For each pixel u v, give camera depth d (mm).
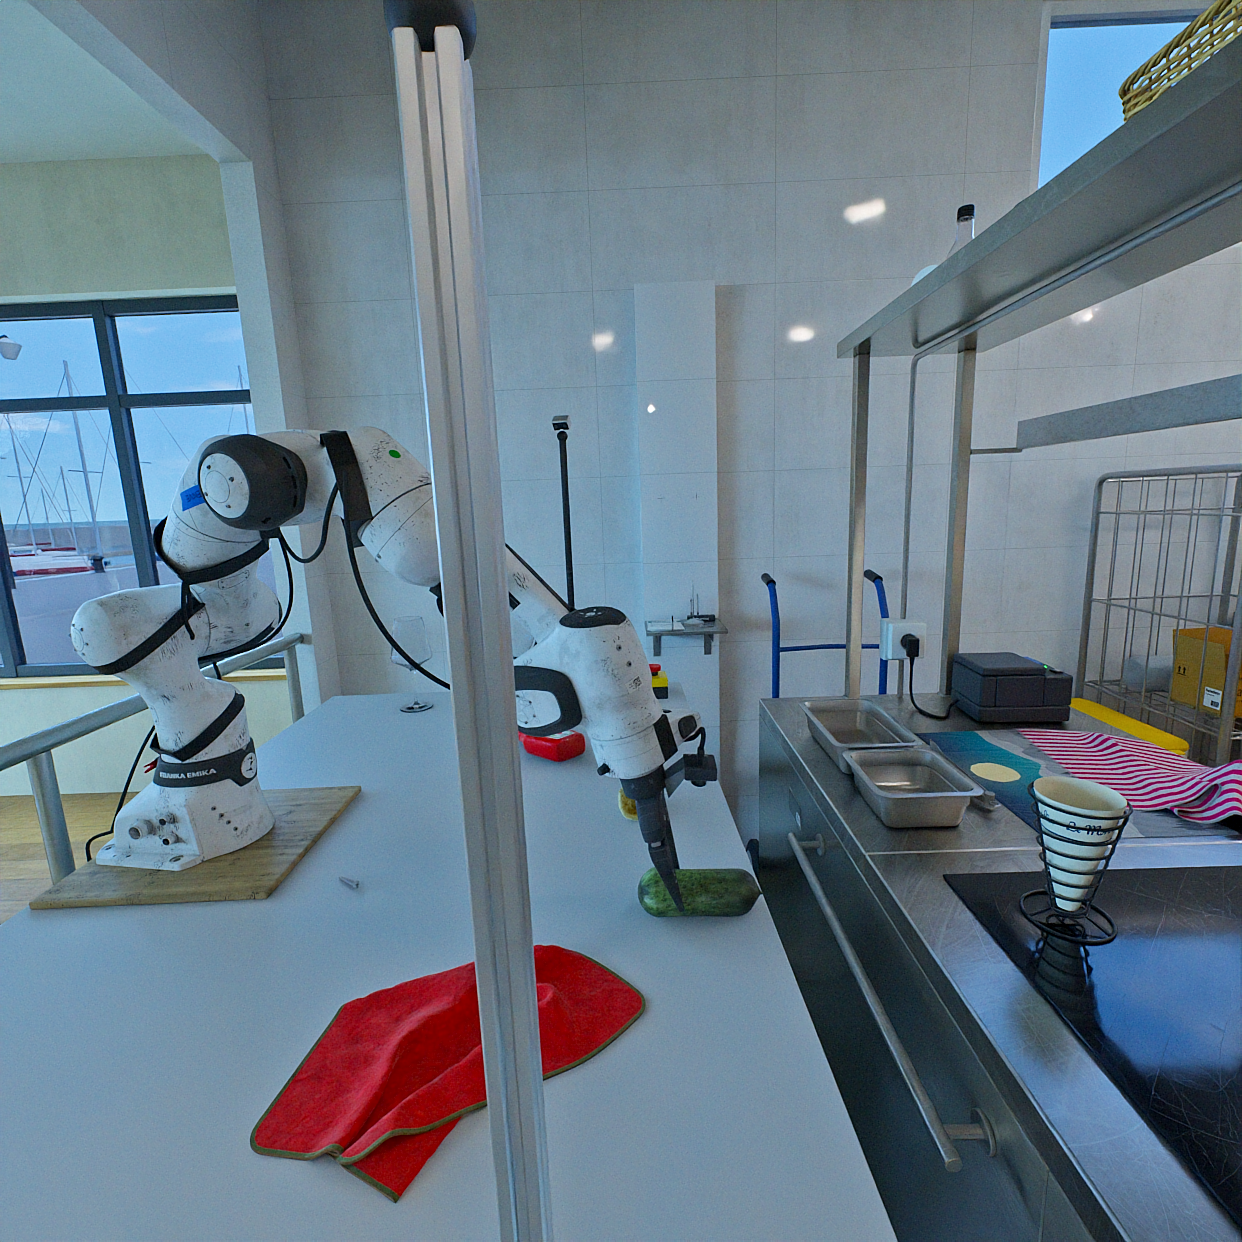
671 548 2099
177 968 675
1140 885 771
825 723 1332
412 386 2067
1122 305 2007
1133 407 1096
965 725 1335
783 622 2198
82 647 764
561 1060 541
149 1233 424
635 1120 489
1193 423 976
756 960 654
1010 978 639
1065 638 2200
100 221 2767
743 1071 528
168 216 2761
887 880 809
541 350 2044
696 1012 590
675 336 1981
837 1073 1032
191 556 767
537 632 783
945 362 2041
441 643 2220
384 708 1548
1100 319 2015
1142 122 579
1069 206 699
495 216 1975
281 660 3223
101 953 703
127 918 763
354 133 1937
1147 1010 588
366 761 1220
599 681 628
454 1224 422
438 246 196
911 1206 756
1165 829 902
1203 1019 575
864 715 1322
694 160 1943
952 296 1004
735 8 1870
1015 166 1939
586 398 2070
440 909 758
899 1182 790
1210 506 2116
